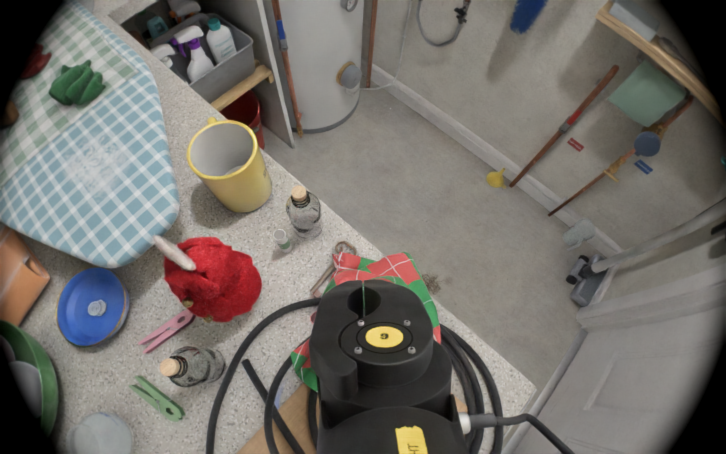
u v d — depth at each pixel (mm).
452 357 372
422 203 1459
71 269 394
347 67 1274
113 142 364
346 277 370
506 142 1395
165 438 333
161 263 404
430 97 1523
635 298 1009
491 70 1193
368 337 156
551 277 1361
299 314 391
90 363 355
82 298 378
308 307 394
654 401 728
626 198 1148
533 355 1242
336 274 389
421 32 1229
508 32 1037
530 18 881
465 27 1135
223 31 915
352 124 1597
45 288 383
